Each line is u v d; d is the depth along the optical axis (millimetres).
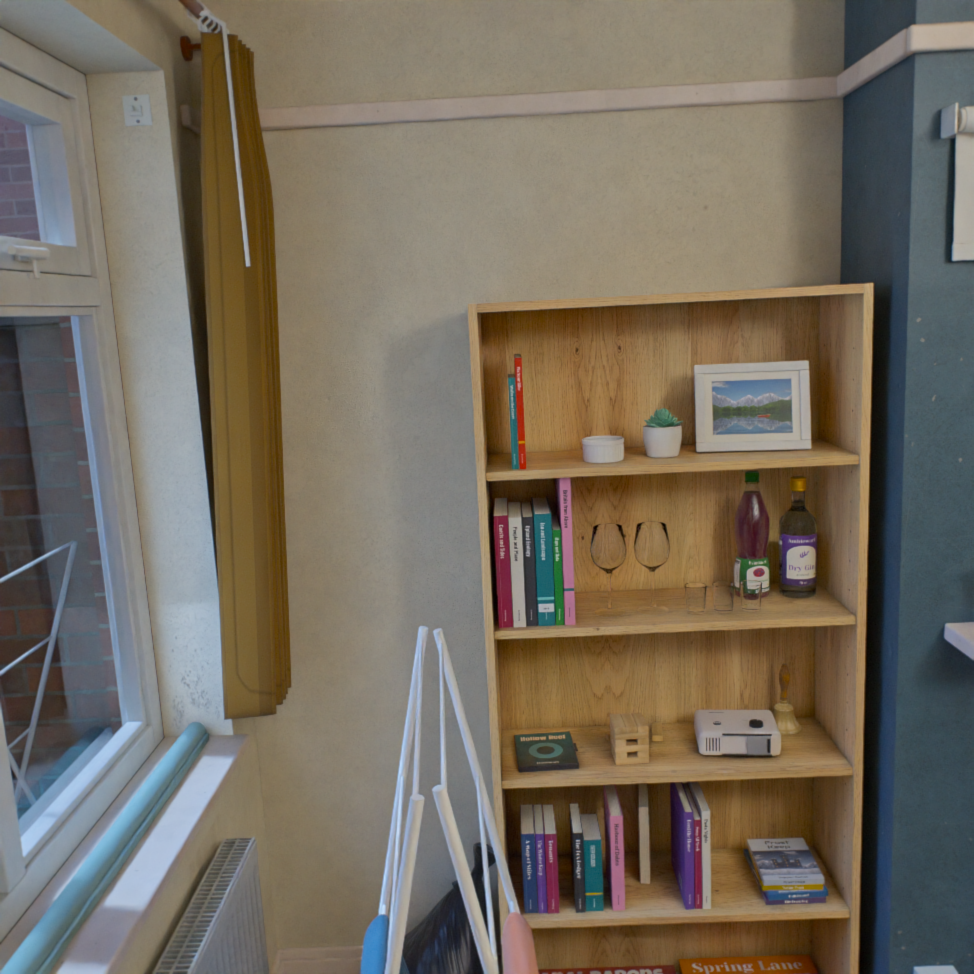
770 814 2407
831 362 2116
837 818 2219
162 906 1763
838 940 2253
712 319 2187
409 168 2174
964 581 1938
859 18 2017
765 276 2205
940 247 1821
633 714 2212
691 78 2130
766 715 2234
